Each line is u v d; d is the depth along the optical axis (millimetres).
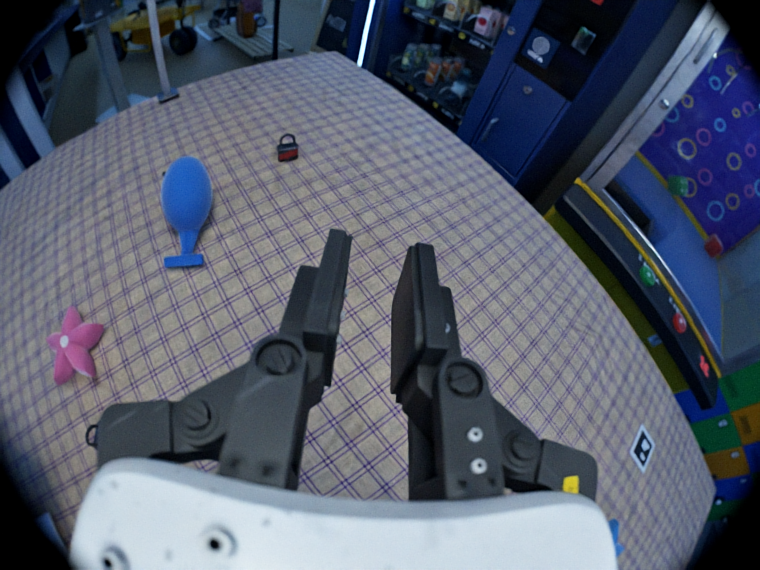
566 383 429
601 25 397
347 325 405
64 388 250
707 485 352
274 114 599
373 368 384
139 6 1657
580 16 418
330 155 561
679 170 854
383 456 331
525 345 447
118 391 282
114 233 382
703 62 268
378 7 895
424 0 860
